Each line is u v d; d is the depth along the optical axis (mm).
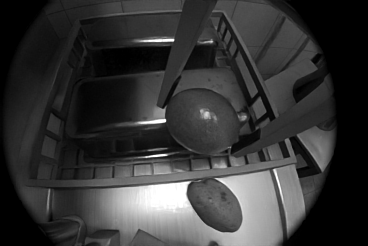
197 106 105
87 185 223
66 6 417
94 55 336
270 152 337
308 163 427
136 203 300
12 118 309
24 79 354
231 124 105
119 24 348
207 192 252
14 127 315
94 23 355
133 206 297
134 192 309
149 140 262
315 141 425
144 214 291
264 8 481
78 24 424
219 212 231
